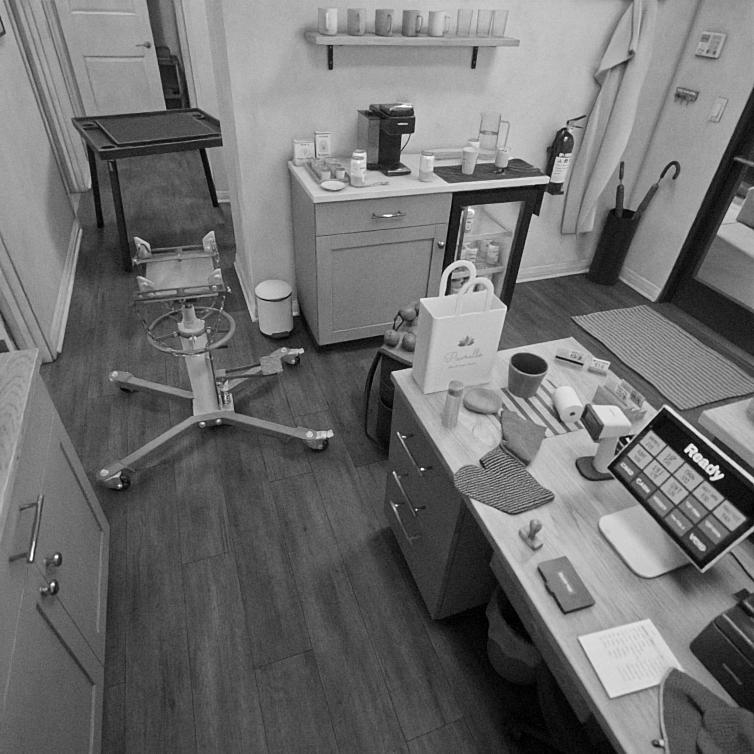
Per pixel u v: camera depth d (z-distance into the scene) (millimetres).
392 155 2560
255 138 2489
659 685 869
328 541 1921
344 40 2191
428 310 1309
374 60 2463
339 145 2646
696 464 960
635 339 3087
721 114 2849
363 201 2338
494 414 1380
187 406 2463
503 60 2673
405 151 2785
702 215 3083
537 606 968
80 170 4480
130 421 2367
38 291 2664
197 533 1923
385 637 1655
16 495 1097
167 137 3302
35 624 1089
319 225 2334
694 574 1035
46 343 2631
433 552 1492
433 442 1300
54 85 4072
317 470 2188
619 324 3214
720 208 3024
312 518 1998
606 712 833
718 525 910
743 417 1053
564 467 1245
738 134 2800
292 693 1517
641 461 1043
